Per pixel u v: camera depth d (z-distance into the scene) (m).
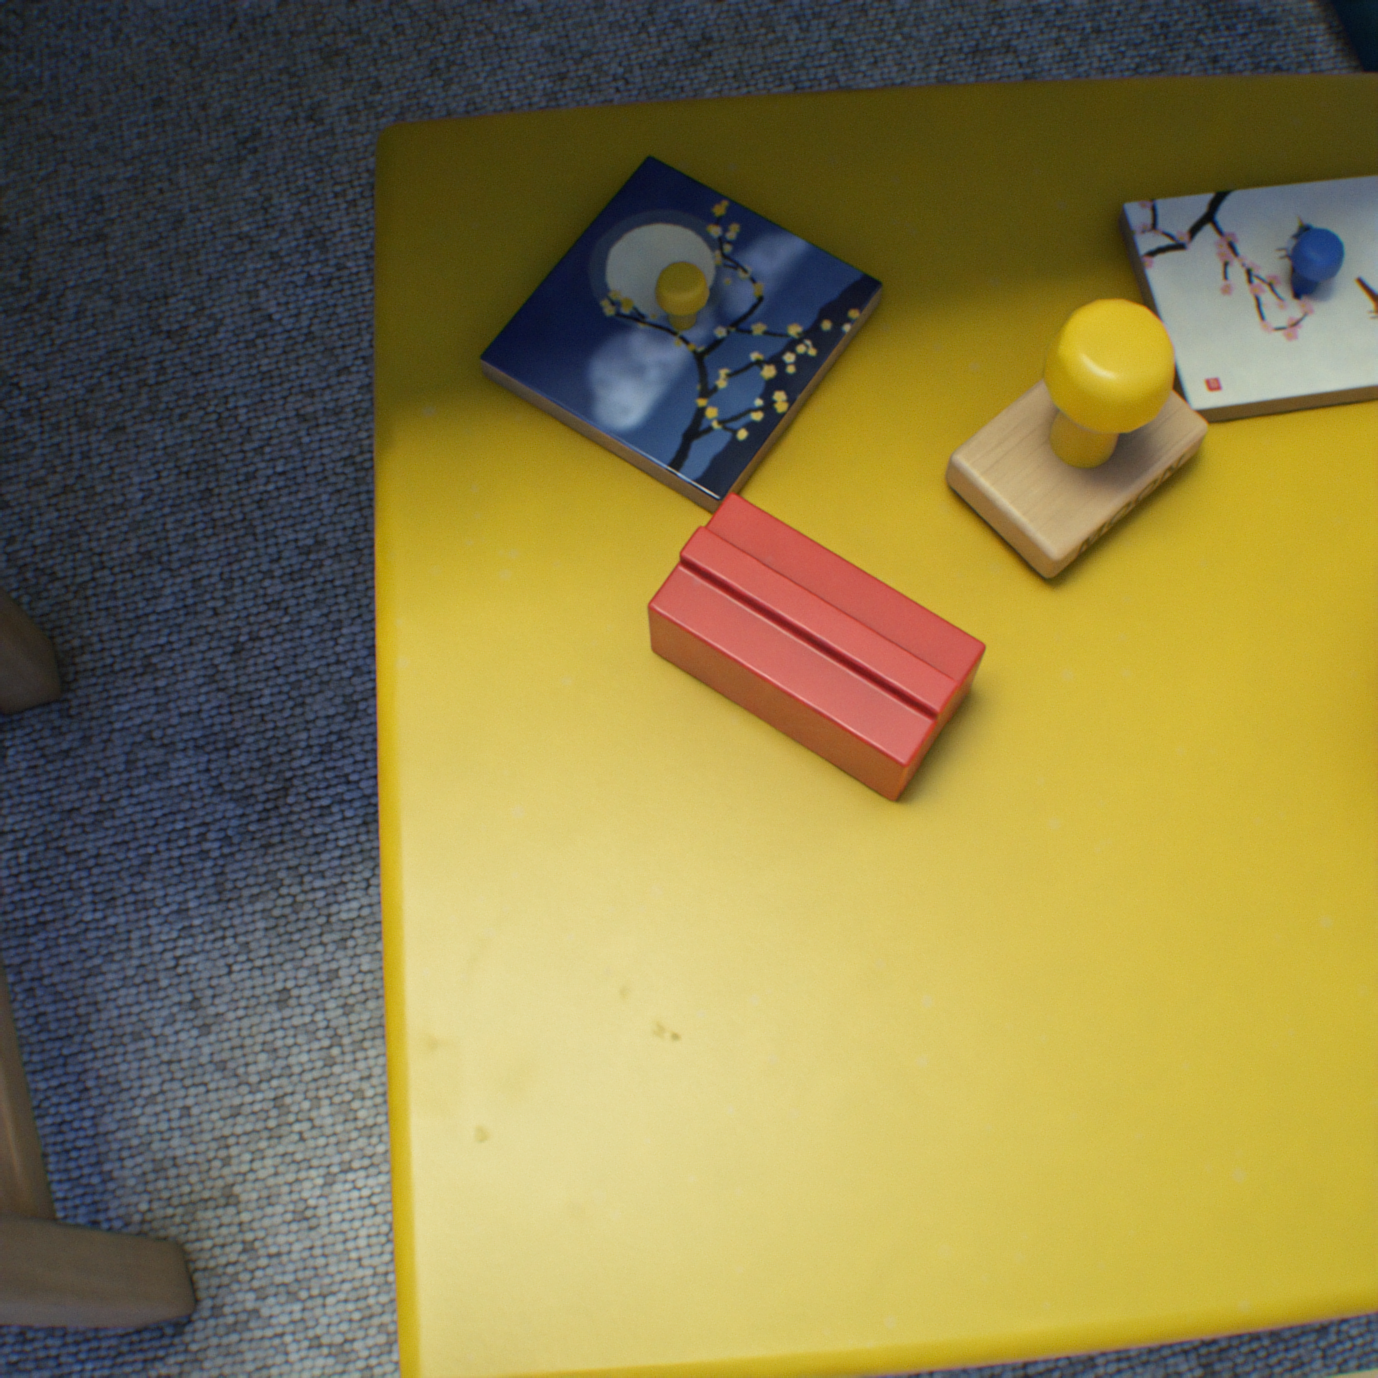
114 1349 0.626
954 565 0.371
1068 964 0.341
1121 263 0.397
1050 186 0.405
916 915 0.345
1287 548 0.371
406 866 0.351
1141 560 0.371
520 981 0.342
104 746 0.709
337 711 0.713
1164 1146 0.329
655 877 0.349
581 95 0.818
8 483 0.752
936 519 0.375
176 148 0.813
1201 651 0.364
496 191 0.406
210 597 0.732
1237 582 0.369
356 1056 0.664
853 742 0.337
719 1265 0.323
